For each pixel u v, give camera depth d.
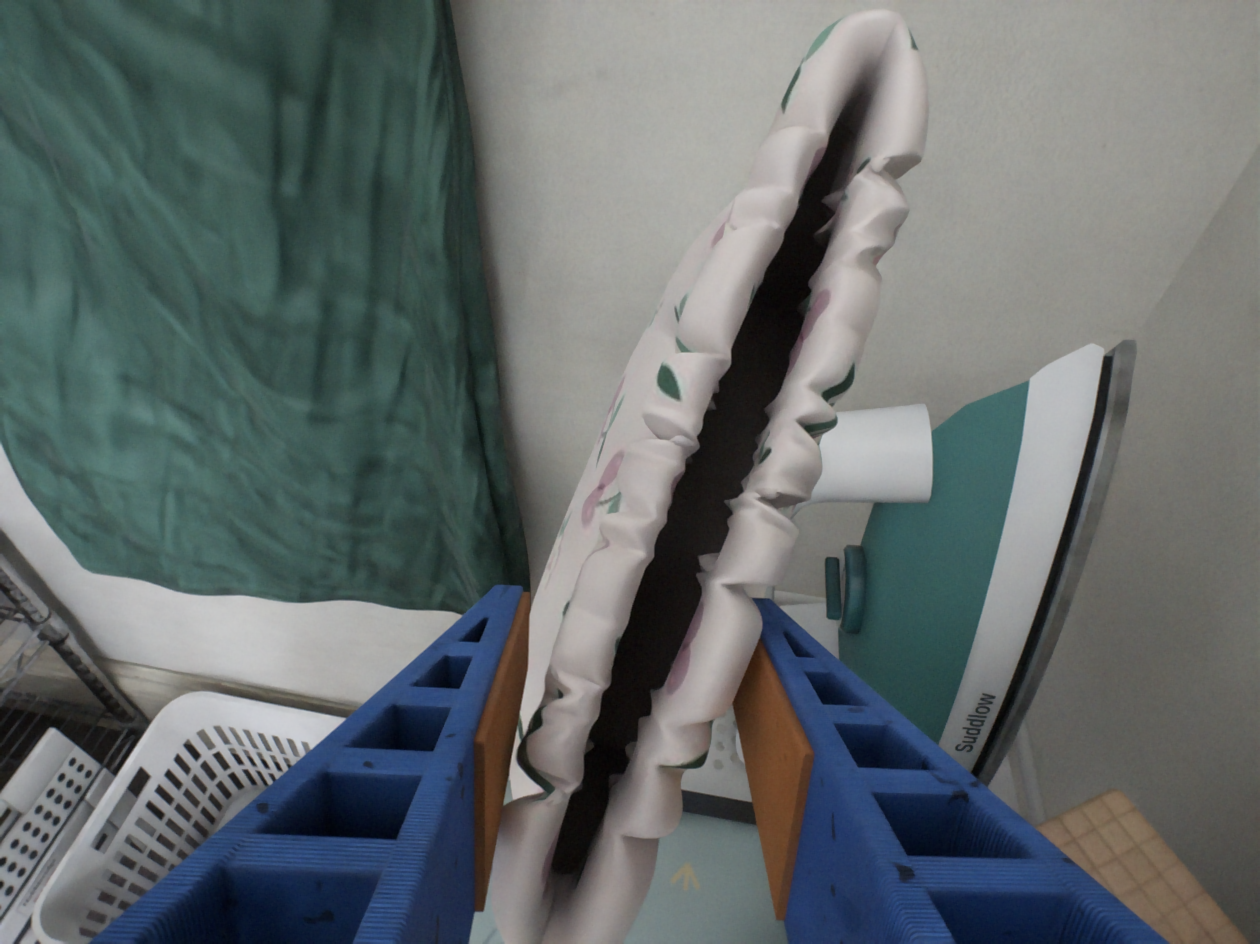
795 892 0.071
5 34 0.371
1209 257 0.427
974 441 0.285
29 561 0.930
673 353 0.127
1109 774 0.442
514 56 0.428
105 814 0.924
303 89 0.368
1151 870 0.241
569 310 0.545
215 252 0.433
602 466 0.126
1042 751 0.521
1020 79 0.397
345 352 0.501
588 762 0.172
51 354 0.529
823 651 0.088
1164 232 0.440
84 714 1.216
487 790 0.070
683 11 0.399
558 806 0.081
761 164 0.090
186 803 1.068
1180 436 0.429
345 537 0.646
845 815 0.059
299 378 0.499
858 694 0.078
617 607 0.083
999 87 0.401
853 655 0.377
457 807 0.060
